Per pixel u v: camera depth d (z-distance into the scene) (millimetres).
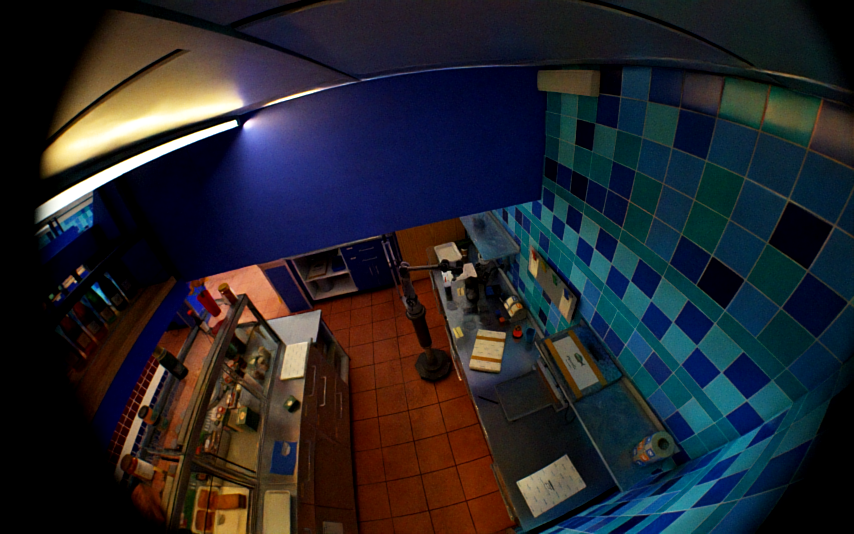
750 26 84
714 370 488
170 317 787
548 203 1281
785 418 237
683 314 601
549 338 1086
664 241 646
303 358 1544
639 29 176
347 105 859
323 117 852
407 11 143
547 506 813
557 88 897
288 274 2842
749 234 387
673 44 209
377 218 1135
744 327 407
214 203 846
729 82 346
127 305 697
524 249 1706
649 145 624
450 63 682
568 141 997
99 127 93
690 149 499
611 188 827
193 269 937
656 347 715
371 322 2991
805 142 231
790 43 77
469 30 233
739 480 204
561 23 196
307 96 793
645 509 388
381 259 3167
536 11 160
